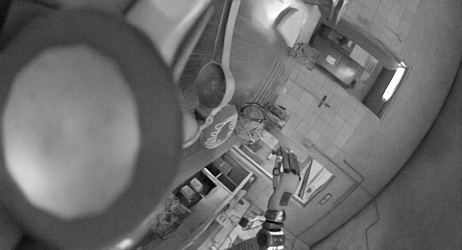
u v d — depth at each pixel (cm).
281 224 42.9
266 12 27.2
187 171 41.9
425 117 141.6
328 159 242.5
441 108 119.8
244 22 24.3
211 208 226.0
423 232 75.7
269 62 44.0
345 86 497.8
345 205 240.6
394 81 271.9
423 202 98.8
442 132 107.1
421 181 118.8
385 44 159.0
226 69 20.6
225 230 269.2
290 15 33.1
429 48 114.8
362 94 470.2
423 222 83.4
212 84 24.9
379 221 160.9
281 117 63.1
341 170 233.6
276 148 50.8
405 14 124.5
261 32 30.5
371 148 202.7
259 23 27.9
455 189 57.0
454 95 92.4
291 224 308.0
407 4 116.5
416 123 152.9
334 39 476.4
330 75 517.5
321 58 458.7
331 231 262.9
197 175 276.2
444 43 93.2
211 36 20.7
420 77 136.3
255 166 330.5
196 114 24.2
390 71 330.0
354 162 221.7
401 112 166.0
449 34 81.3
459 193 49.3
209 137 32.6
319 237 279.3
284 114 60.0
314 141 251.6
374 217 177.5
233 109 34.8
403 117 165.2
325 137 240.7
